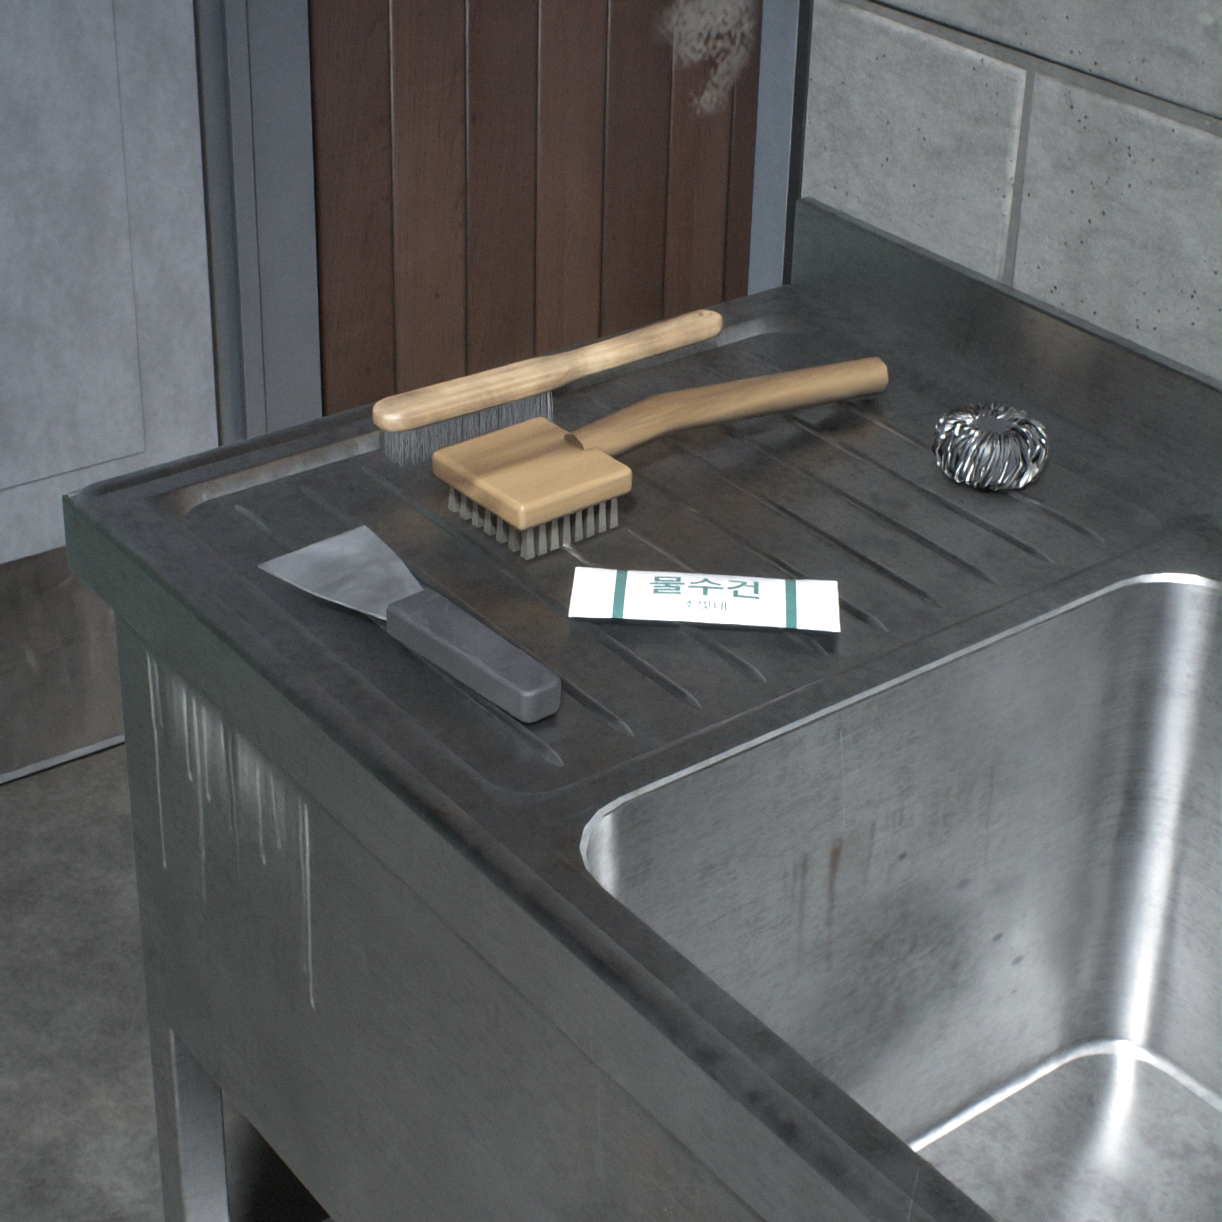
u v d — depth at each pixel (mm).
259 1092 1348
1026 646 1251
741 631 1243
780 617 1237
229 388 2580
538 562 1303
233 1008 1348
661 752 1125
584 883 1030
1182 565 1310
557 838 1060
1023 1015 1375
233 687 1213
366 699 1159
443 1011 1121
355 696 1161
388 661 1204
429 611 1209
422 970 1129
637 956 986
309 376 2644
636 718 1164
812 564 1311
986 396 1505
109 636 2547
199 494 1357
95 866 2424
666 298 3052
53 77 2258
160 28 2311
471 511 1341
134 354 2431
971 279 1517
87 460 2444
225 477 1370
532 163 2824
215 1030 1381
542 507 1285
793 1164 892
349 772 1125
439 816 1069
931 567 1313
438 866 1073
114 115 2313
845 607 1266
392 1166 1219
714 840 1141
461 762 1118
